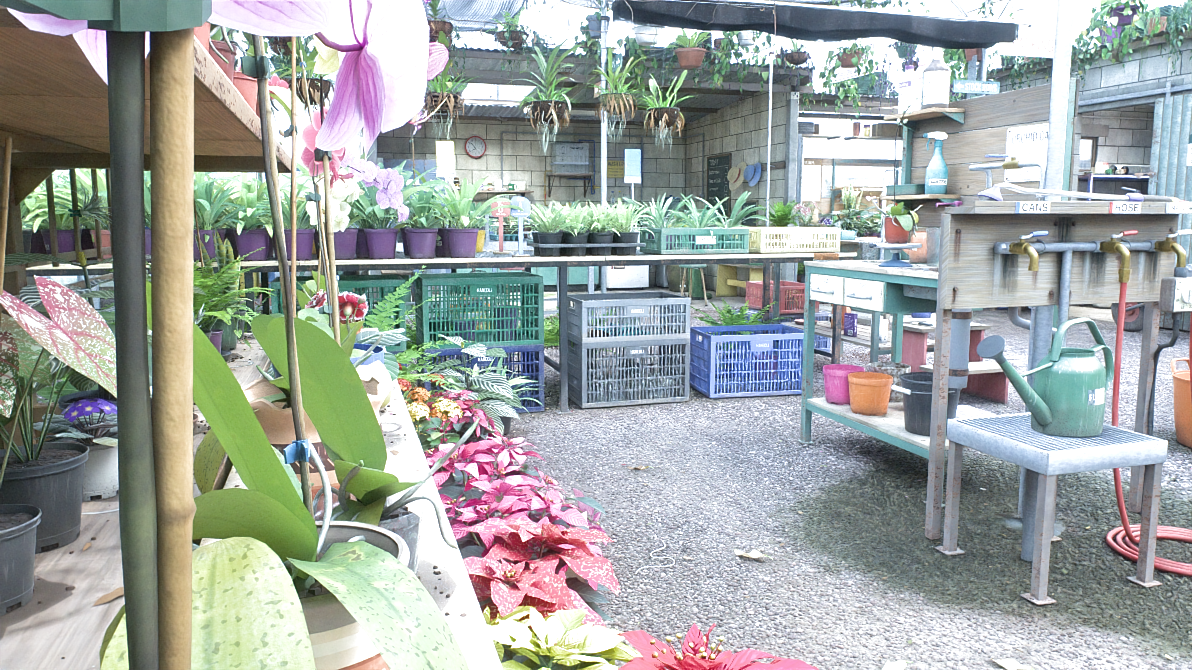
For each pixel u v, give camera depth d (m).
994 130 3.232
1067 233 2.583
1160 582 2.314
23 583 0.850
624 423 4.091
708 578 2.336
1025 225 2.534
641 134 11.752
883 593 2.247
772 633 2.032
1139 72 7.625
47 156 1.917
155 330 0.121
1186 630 2.046
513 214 4.148
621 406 4.438
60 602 0.865
